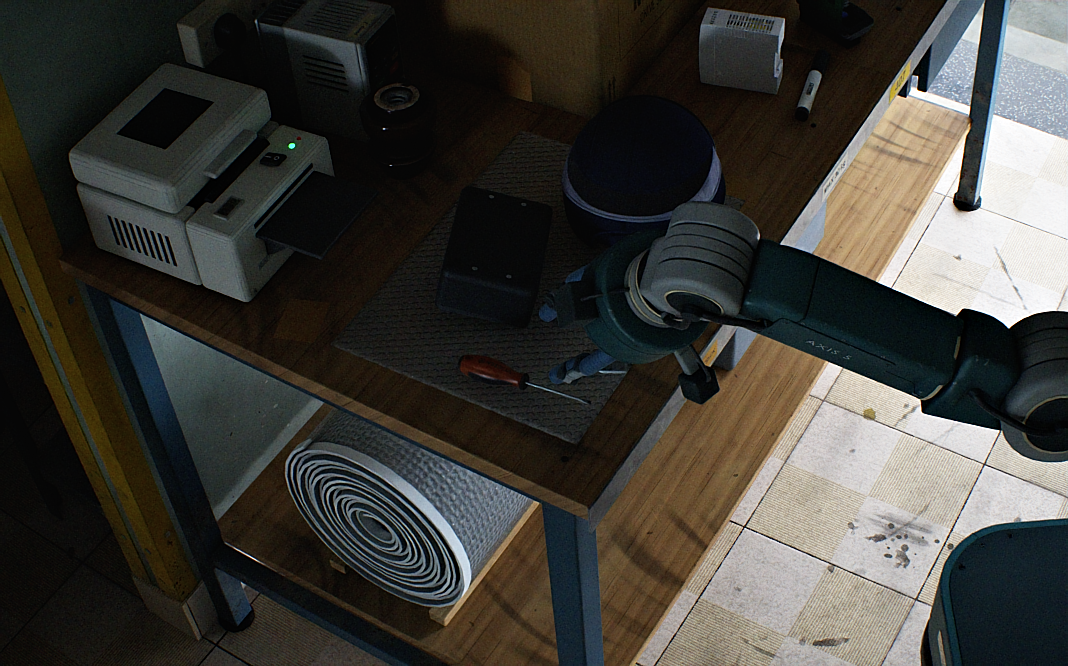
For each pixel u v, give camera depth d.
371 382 1.523
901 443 2.436
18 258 1.690
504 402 1.493
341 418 1.922
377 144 1.728
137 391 1.858
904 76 1.874
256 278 1.600
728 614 2.225
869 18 1.873
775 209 1.671
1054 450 1.122
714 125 1.784
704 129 1.659
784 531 2.328
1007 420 1.101
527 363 1.529
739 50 1.791
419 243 1.668
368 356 1.550
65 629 2.267
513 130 1.801
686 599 2.250
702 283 1.055
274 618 2.269
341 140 1.809
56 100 1.608
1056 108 3.044
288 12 1.745
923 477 2.382
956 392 1.107
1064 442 1.114
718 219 1.072
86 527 2.413
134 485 1.979
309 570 2.067
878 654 2.152
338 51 1.705
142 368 1.836
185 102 1.631
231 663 2.213
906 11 1.938
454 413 1.487
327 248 1.549
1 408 2.234
